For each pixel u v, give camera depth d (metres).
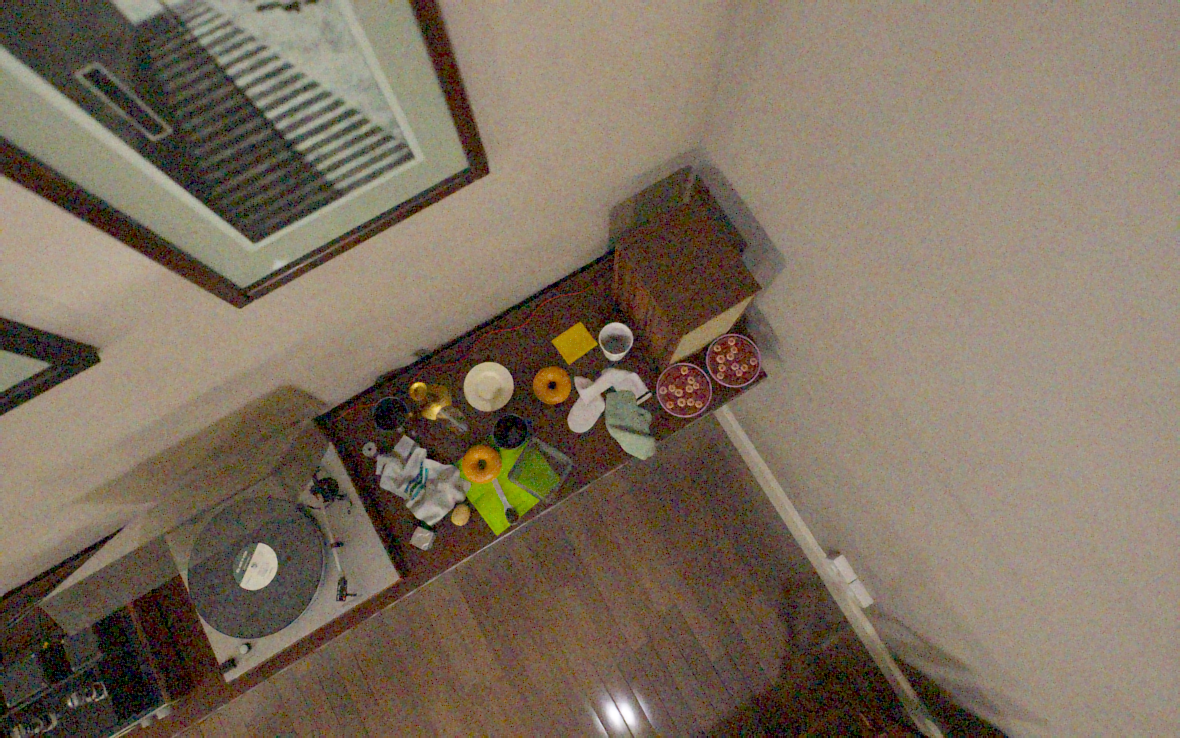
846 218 1.004
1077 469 0.837
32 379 0.827
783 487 2.105
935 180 0.794
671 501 2.293
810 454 1.711
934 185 0.800
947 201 0.795
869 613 1.985
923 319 0.963
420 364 1.538
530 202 1.164
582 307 1.559
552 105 0.938
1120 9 0.517
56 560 1.451
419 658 2.196
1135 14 0.510
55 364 0.815
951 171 0.764
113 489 1.284
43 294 0.732
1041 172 0.658
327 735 2.149
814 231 1.108
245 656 1.331
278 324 1.067
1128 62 0.532
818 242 1.115
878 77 0.789
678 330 1.209
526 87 0.870
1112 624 0.941
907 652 1.854
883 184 0.884
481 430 1.498
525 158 1.025
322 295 1.061
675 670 2.169
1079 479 0.844
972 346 0.895
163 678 1.316
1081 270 0.676
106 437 1.090
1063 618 1.047
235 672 1.325
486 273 1.333
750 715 2.134
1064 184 0.642
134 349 0.915
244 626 1.320
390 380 1.586
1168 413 0.672
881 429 1.271
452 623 2.218
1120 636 0.939
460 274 1.271
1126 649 0.942
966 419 0.998
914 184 0.831
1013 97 0.642
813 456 1.698
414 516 1.457
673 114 1.161
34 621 1.425
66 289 0.744
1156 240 0.589
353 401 1.576
